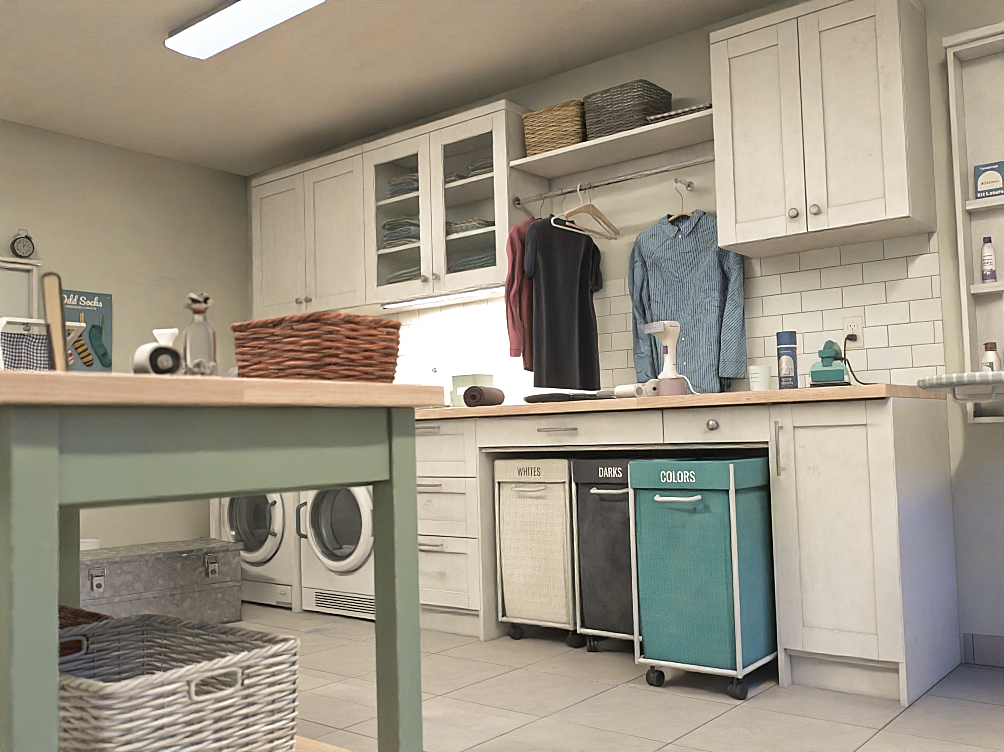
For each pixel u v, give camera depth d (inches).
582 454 161.55
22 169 184.65
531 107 171.26
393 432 66.04
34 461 46.65
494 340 175.01
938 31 127.18
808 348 137.13
